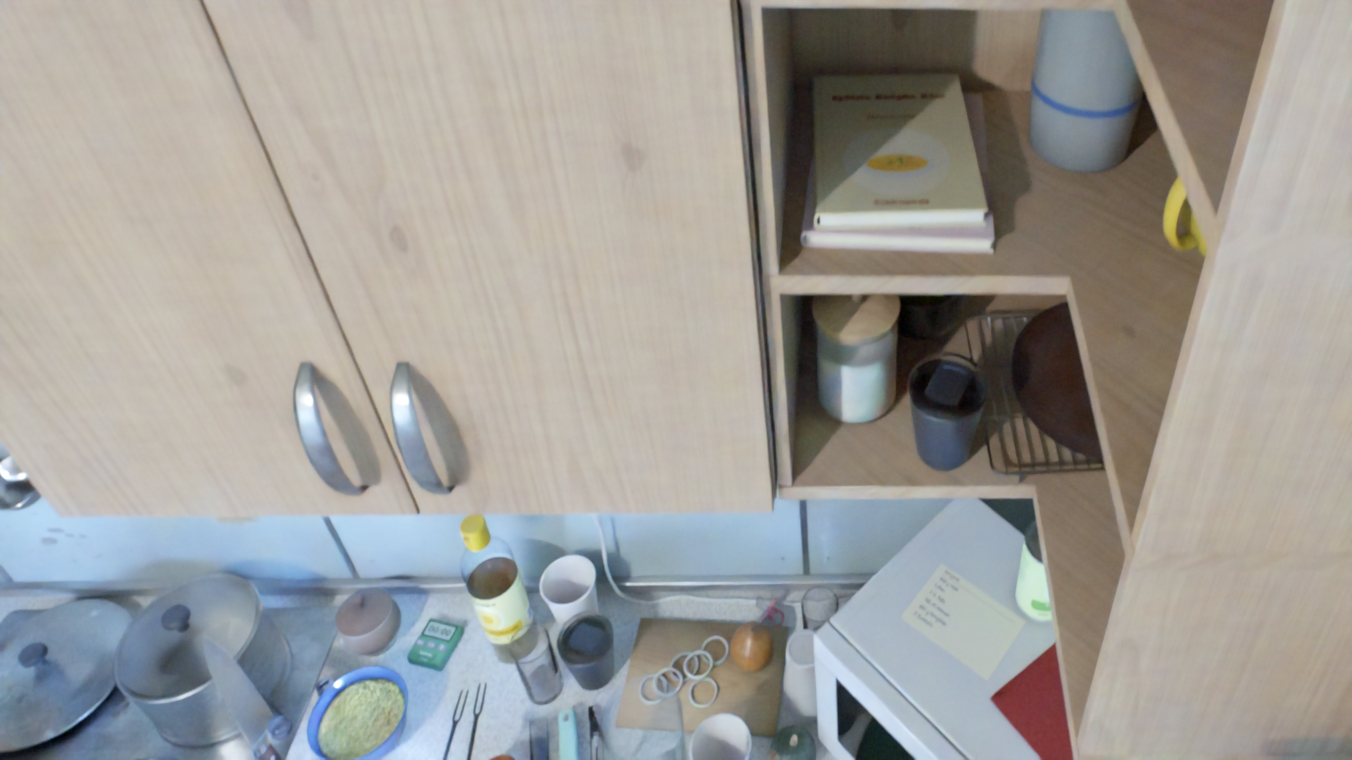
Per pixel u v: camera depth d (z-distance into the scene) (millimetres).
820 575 1675
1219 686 796
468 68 733
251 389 926
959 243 913
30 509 1525
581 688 1549
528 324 886
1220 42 666
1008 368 1193
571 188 800
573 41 722
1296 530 674
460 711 1518
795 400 1122
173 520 1549
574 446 985
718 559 1645
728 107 758
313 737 1422
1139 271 901
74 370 906
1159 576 703
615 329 892
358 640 1524
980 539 1425
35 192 789
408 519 1562
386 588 1645
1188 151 573
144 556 1602
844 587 1675
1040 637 1317
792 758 1428
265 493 1016
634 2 705
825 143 977
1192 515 662
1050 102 971
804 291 896
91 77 730
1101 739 844
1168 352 827
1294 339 566
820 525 1597
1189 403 596
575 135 770
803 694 1479
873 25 1069
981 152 1003
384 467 997
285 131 761
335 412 947
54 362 900
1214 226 530
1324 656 773
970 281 894
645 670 1559
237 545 1591
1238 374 582
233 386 923
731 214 819
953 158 964
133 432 957
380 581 1647
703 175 795
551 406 950
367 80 737
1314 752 867
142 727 1485
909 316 1157
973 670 1281
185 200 797
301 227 816
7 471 1447
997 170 1008
